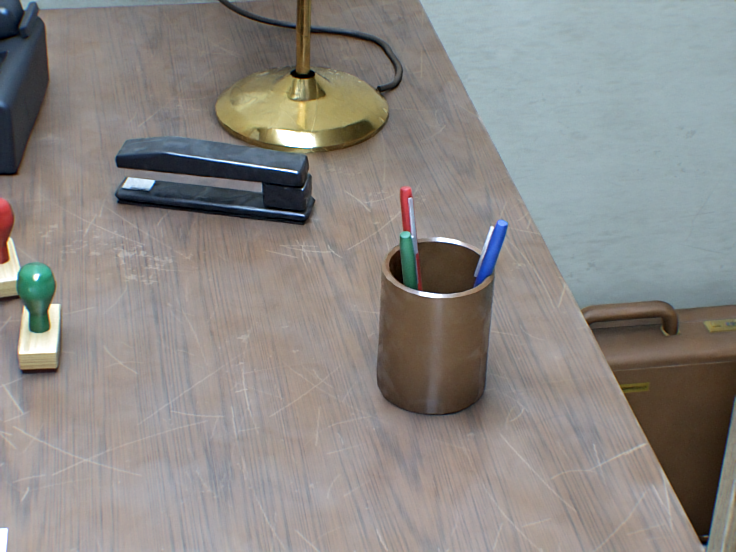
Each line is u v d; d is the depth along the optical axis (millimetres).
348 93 1561
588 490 1113
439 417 1176
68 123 1540
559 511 1094
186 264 1338
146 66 1649
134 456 1128
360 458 1134
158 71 1640
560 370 1230
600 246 2088
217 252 1355
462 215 1419
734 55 1974
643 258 2109
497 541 1067
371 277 1330
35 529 1062
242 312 1282
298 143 1503
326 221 1403
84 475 1110
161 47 1688
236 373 1213
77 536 1058
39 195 1425
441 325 1136
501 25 1898
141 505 1085
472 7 1880
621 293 2133
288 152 1399
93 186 1441
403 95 1612
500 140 1979
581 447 1152
